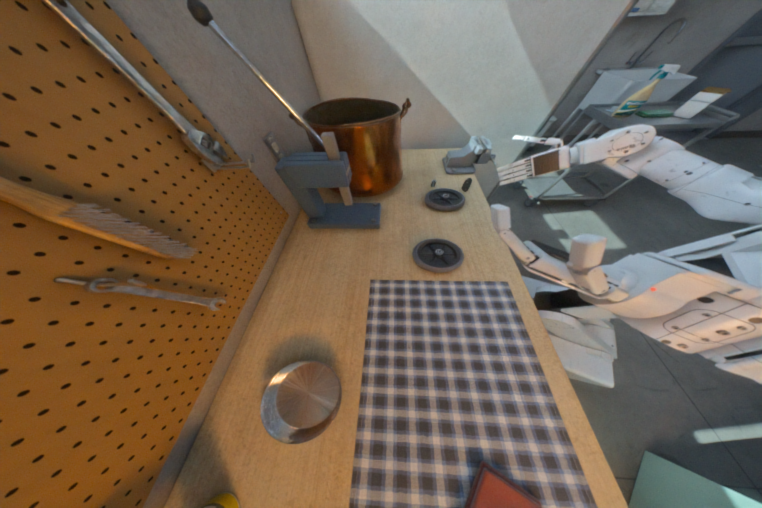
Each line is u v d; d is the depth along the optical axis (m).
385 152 0.581
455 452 0.316
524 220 1.779
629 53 1.839
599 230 1.668
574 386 1.016
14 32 0.162
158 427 0.269
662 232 1.625
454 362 0.395
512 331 0.427
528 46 0.710
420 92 0.857
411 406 0.355
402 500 0.288
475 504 0.270
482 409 0.348
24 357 0.169
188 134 0.281
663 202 1.849
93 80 0.205
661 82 1.670
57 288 0.186
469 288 0.494
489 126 0.987
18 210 0.165
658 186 2.000
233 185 0.389
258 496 0.297
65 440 0.192
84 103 0.200
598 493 0.285
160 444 0.272
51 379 0.183
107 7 0.214
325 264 0.561
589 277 0.134
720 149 2.389
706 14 1.606
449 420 0.341
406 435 0.331
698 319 0.174
